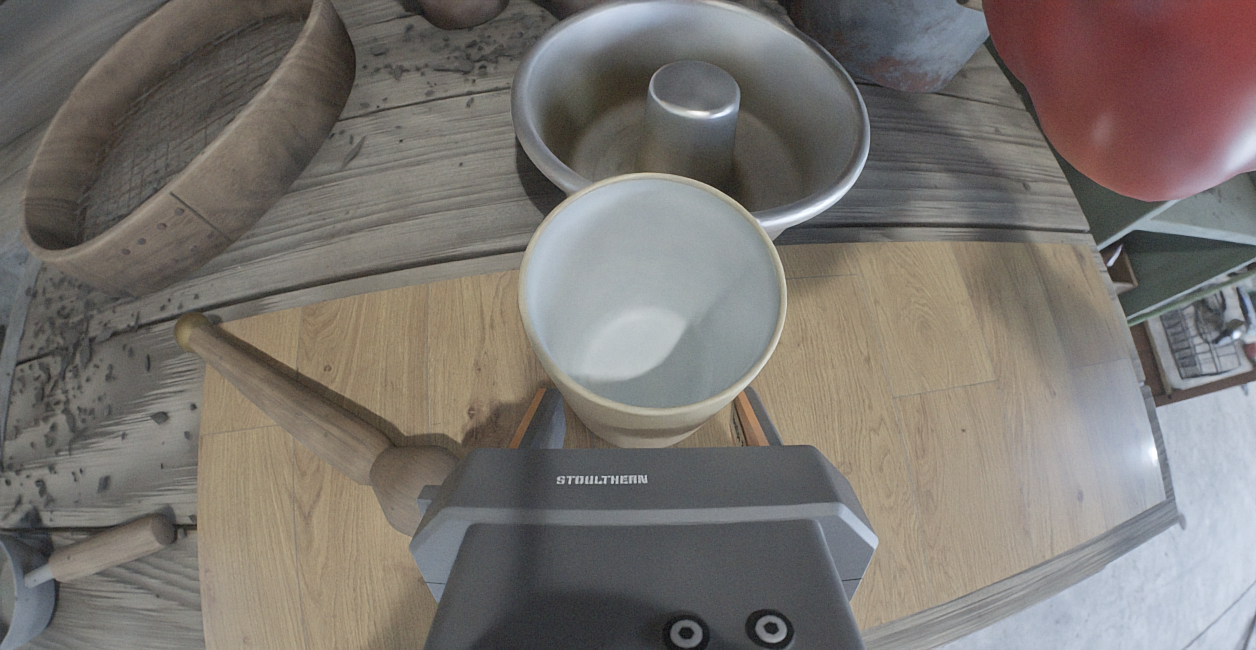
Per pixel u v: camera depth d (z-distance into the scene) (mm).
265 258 232
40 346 197
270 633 177
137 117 258
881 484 224
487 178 256
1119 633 1033
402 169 254
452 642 69
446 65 282
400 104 271
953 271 264
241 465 197
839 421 231
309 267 233
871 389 237
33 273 209
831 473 110
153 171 230
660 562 87
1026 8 53
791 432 227
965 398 241
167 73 259
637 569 85
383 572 193
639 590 81
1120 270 632
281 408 179
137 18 228
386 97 271
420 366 220
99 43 225
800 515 96
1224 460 1248
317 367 215
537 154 174
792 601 78
